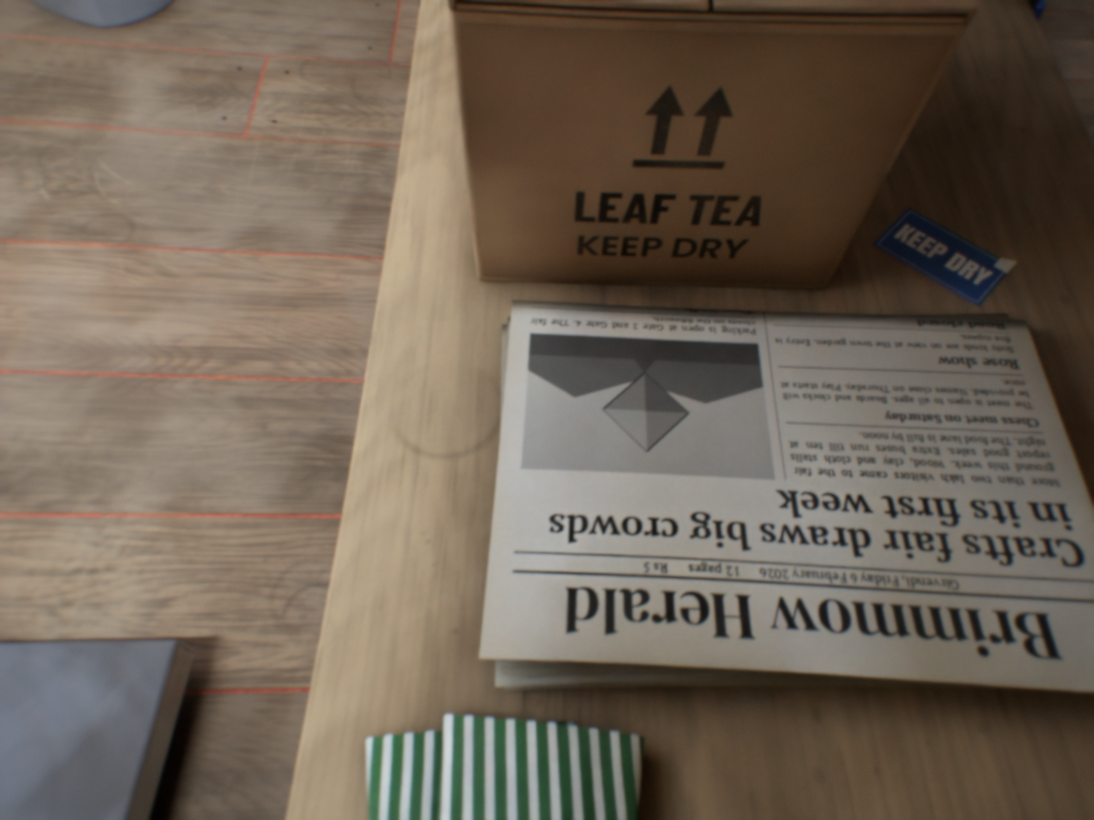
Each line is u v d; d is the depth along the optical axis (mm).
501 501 503
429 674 476
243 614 666
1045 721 480
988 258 670
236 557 691
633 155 523
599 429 534
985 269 664
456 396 579
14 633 653
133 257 858
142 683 563
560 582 474
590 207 564
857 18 444
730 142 514
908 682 480
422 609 496
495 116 497
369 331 822
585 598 469
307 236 886
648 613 466
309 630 661
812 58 463
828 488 520
